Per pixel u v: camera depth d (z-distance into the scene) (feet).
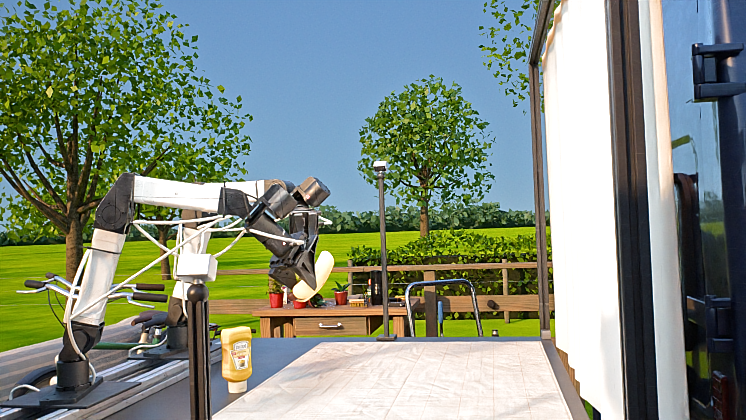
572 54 4.378
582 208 4.227
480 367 5.387
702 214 4.882
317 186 5.448
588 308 4.174
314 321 11.871
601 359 3.529
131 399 4.607
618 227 2.234
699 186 4.930
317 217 5.345
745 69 4.378
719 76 4.470
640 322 2.212
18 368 9.112
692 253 5.188
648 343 2.185
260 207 4.654
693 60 4.441
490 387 4.725
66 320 4.287
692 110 5.075
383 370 5.422
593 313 4.067
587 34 3.737
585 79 3.880
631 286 2.199
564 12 4.824
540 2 5.059
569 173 4.872
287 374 5.400
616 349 3.270
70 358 4.280
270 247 4.694
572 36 4.347
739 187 4.288
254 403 4.517
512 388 4.673
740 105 4.332
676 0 5.592
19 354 9.301
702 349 5.079
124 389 4.441
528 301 12.985
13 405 4.120
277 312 11.908
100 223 4.336
